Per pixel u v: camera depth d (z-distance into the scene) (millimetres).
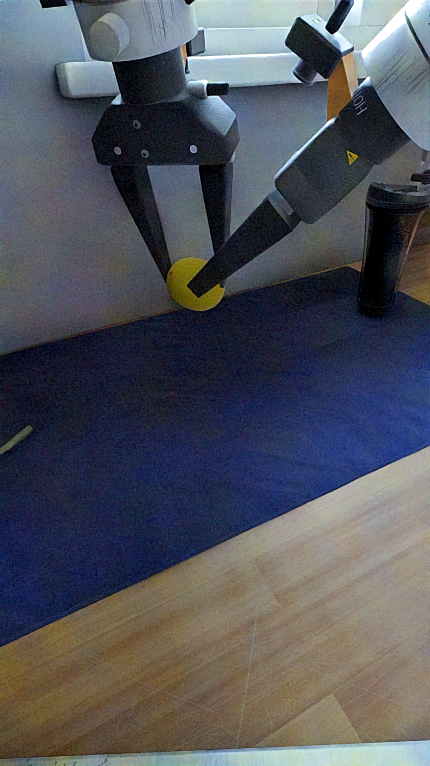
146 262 525
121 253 505
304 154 270
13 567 281
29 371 466
